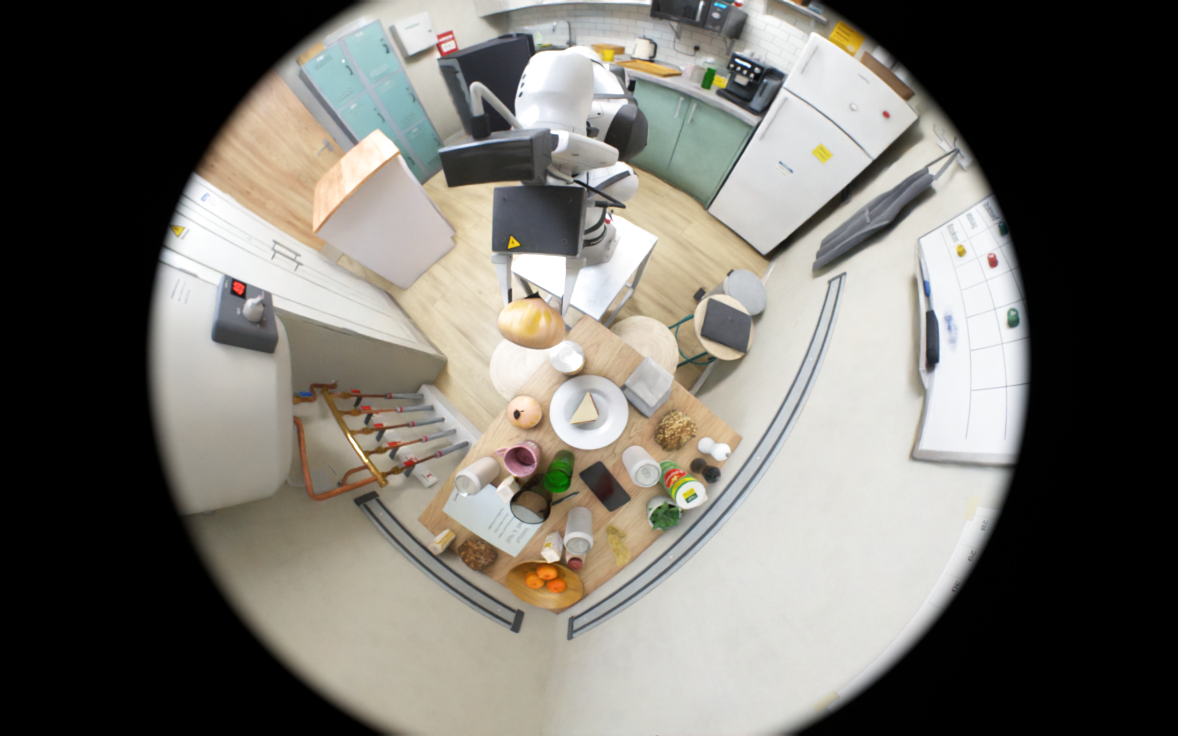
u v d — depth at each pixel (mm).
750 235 1403
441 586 406
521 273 817
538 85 131
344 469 493
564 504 598
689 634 229
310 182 714
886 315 304
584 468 613
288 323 359
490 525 582
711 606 263
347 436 542
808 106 354
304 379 497
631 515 593
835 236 626
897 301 271
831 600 101
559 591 506
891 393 229
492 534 577
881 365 281
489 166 113
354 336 654
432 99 1064
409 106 817
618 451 619
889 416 214
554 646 381
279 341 205
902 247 258
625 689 151
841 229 586
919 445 120
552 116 156
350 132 636
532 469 542
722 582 301
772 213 1109
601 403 630
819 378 477
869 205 391
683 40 505
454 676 145
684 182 1486
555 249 251
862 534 141
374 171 603
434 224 1205
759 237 1355
